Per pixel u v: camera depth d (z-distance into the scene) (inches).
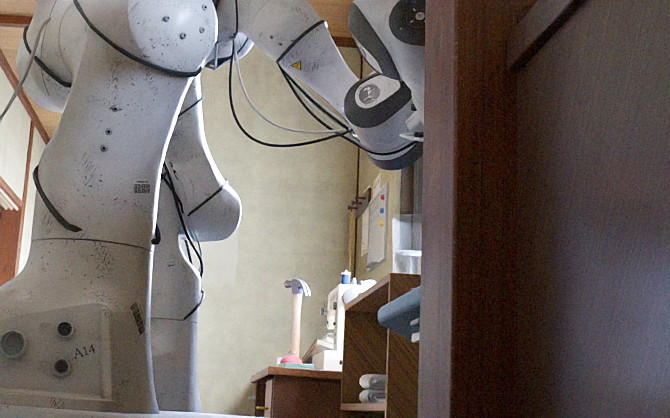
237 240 213.11
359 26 52.26
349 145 218.00
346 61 222.59
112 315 37.42
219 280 211.08
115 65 38.83
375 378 115.55
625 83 26.37
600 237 27.35
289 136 218.53
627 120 26.08
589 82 29.00
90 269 38.24
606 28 27.96
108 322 37.19
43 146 324.92
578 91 29.85
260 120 219.42
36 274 38.42
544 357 31.15
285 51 72.26
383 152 68.61
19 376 36.70
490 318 34.18
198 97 77.13
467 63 36.38
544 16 32.40
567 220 30.02
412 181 171.65
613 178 26.74
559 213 30.77
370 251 190.74
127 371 37.49
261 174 216.53
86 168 39.14
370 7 51.87
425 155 40.41
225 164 217.09
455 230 34.94
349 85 73.37
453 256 34.76
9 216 292.97
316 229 213.61
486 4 36.93
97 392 36.71
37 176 40.69
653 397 23.34
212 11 39.72
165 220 71.77
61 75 41.89
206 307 209.74
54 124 311.28
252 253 212.43
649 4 25.17
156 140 40.15
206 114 219.79
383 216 179.01
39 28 42.43
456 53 36.51
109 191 39.03
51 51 41.95
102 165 39.15
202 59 39.49
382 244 178.01
